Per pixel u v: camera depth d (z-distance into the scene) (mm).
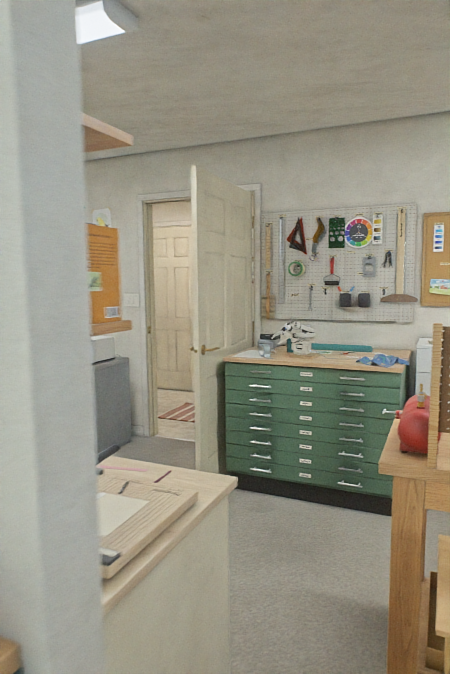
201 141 3693
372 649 1806
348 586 2180
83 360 720
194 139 3640
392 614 1477
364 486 2824
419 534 1418
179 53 2264
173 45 2186
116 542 1010
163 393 5983
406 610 1458
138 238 4111
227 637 1458
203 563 1285
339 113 3098
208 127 3359
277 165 3566
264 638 1867
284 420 2982
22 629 691
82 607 739
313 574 2271
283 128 3395
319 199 3469
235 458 3150
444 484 1375
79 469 721
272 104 2931
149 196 4022
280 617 1983
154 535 1069
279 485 3088
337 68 2439
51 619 680
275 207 3607
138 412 4325
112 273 917
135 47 2202
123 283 4238
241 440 3118
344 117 3175
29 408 637
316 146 3437
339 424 2801
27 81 605
